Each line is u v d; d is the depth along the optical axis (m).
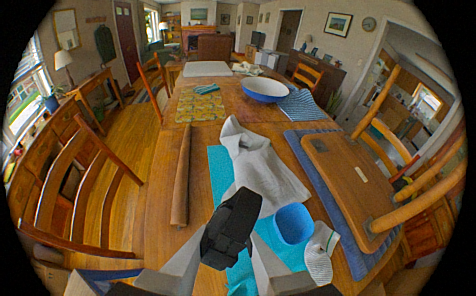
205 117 0.596
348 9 1.121
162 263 0.228
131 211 0.907
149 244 0.250
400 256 0.614
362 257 0.217
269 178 0.379
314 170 0.412
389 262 0.620
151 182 0.363
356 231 0.255
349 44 1.440
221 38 1.503
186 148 0.430
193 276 0.058
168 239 0.268
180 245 0.264
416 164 0.812
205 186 0.378
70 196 0.704
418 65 1.460
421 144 2.098
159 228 0.282
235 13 4.521
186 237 0.279
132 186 1.057
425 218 0.460
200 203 0.343
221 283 0.218
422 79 1.644
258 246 0.076
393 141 0.503
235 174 0.376
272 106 0.738
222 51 1.667
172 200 0.337
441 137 0.449
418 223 0.529
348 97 1.789
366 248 0.217
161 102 2.060
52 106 0.518
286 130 0.546
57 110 0.556
